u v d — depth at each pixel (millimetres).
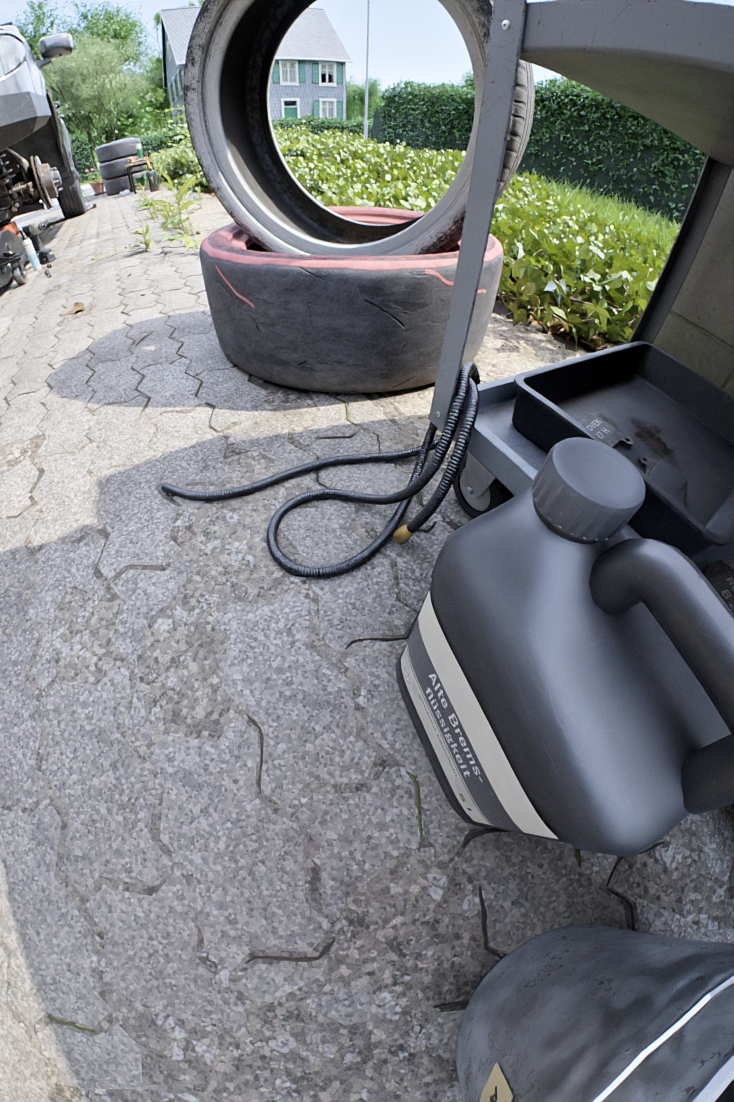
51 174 1498
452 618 197
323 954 235
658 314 472
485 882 268
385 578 454
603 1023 99
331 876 275
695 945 125
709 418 440
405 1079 165
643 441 414
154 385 721
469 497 496
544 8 110
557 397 444
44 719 342
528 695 152
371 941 242
